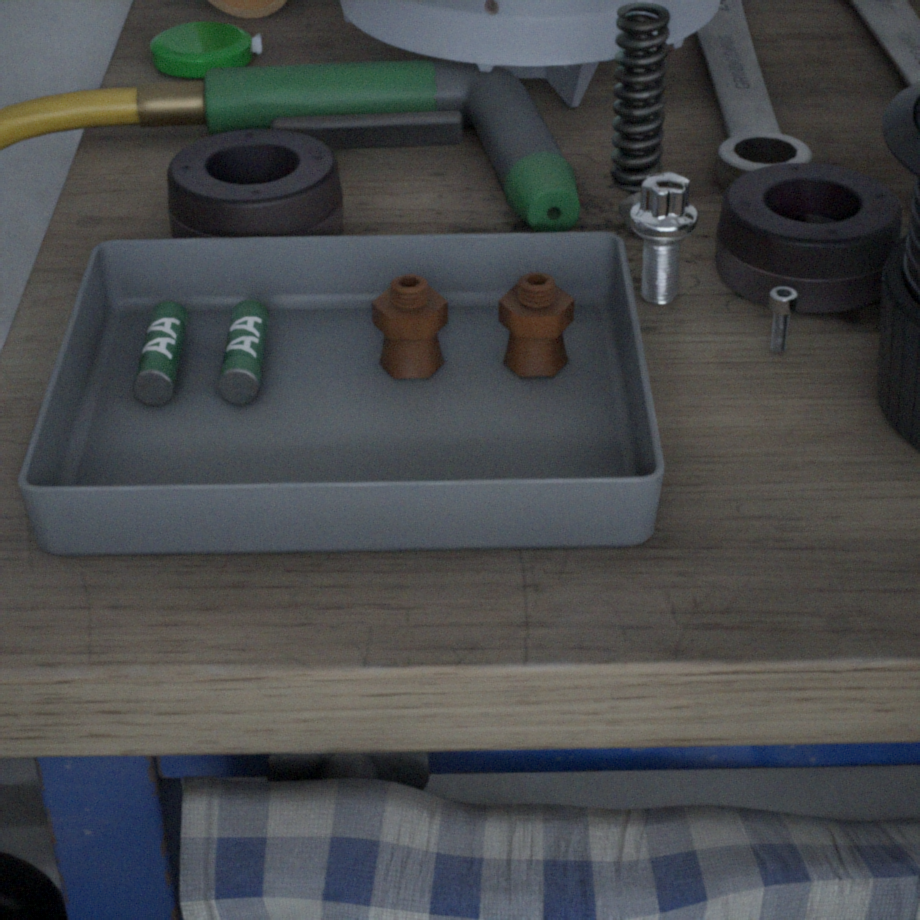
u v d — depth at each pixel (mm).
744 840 529
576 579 561
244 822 539
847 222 683
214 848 534
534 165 732
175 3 960
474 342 670
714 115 836
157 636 541
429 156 804
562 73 844
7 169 1114
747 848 524
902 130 575
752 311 691
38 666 531
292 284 690
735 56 868
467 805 544
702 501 593
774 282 684
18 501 597
